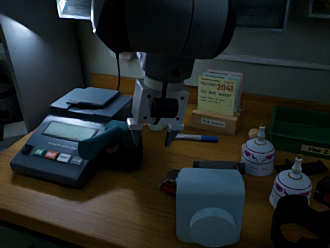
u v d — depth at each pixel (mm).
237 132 917
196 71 1041
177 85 531
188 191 525
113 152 723
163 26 378
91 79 1178
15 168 755
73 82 1137
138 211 656
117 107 835
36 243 729
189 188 525
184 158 812
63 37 1048
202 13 383
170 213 650
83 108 850
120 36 377
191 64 519
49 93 1031
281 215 610
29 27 907
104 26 371
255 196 689
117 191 709
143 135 910
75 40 1109
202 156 818
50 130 808
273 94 988
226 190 520
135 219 637
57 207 669
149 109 545
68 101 846
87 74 1203
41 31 953
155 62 500
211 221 529
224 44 412
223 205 533
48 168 727
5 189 720
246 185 720
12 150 854
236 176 541
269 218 634
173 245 582
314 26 858
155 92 534
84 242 619
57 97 1070
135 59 1100
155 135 909
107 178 748
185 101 561
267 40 918
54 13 991
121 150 736
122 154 741
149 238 596
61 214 652
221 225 532
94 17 382
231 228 534
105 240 594
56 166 728
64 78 1088
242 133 912
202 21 385
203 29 389
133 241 591
